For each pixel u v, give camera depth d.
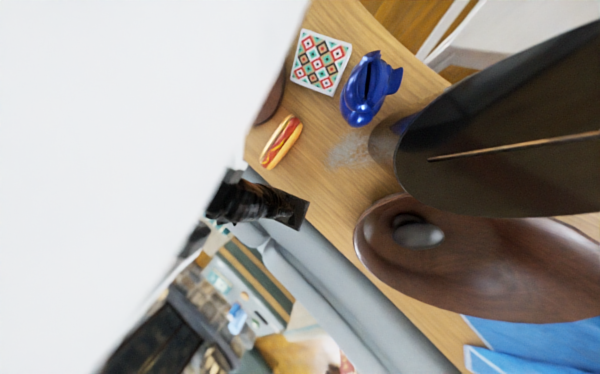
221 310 2.522
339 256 0.387
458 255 0.248
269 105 0.277
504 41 0.275
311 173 0.312
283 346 2.472
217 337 2.300
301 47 0.223
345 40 0.216
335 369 2.044
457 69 0.699
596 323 0.233
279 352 2.599
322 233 0.362
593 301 0.180
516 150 0.088
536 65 0.079
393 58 0.204
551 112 0.082
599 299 0.178
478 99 0.085
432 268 0.265
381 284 0.349
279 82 0.256
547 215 0.095
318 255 0.385
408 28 0.707
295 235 0.391
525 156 0.088
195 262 2.715
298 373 2.533
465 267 0.244
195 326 2.451
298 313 1.968
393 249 0.290
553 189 0.090
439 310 0.317
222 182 0.083
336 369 2.007
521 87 0.081
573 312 0.188
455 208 0.106
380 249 0.292
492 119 0.087
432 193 0.107
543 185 0.091
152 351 2.516
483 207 0.101
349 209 0.309
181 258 0.063
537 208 0.095
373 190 0.275
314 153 0.293
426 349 0.373
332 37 0.220
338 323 0.395
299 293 0.408
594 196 0.088
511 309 0.211
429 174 0.104
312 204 0.341
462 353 0.333
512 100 0.083
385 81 0.134
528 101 0.082
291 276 0.402
